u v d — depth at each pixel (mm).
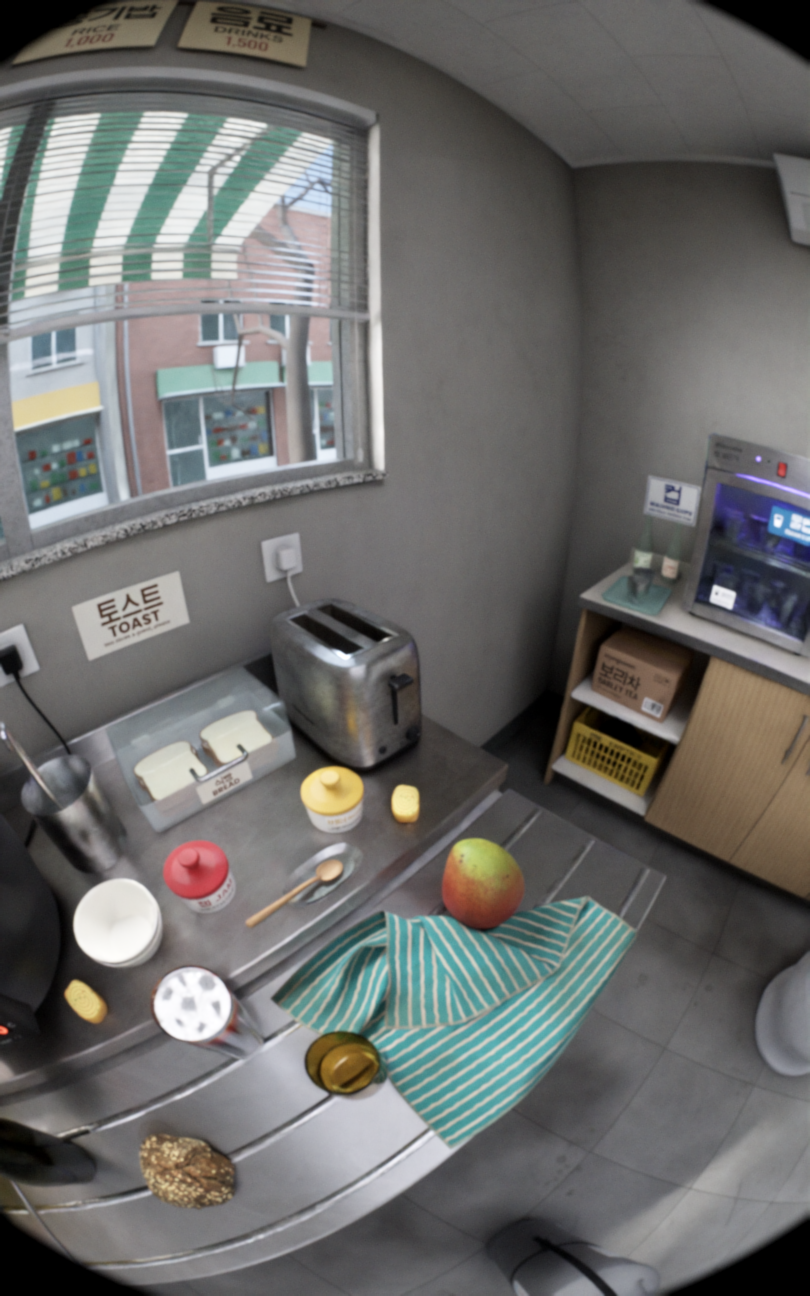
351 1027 376
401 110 528
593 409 1546
